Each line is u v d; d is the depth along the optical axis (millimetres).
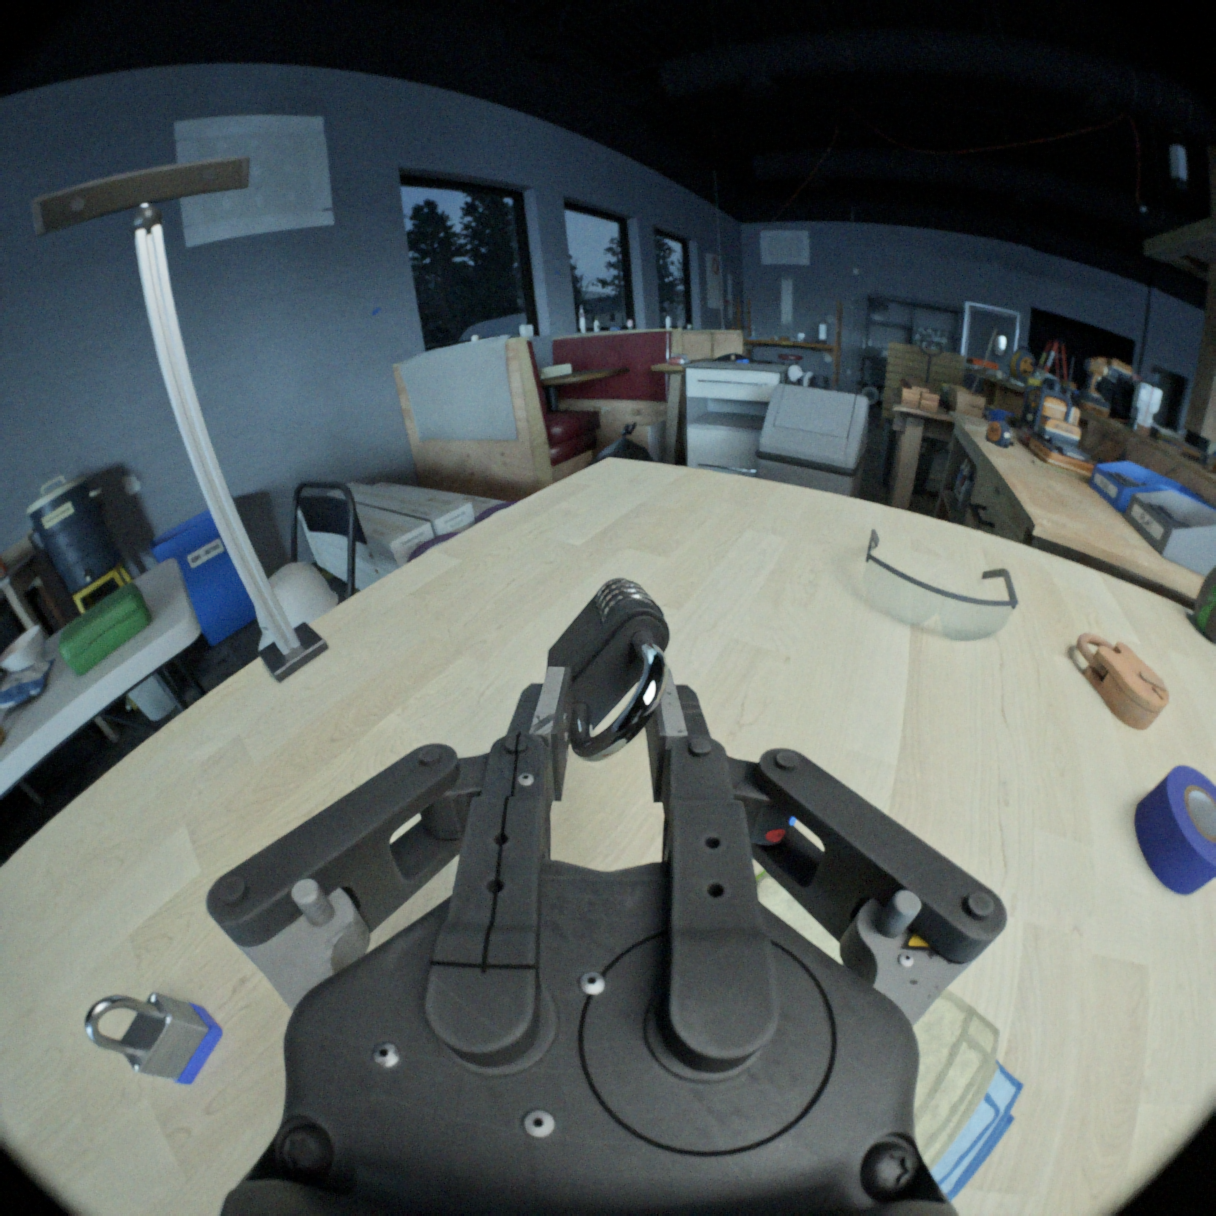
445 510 1701
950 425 1579
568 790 235
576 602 391
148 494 1506
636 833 209
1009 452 839
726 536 474
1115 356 3478
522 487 2366
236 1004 118
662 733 97
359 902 63
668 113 3498
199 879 173
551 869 62
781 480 1381
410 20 1132
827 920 64
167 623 571
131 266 972
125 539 1452
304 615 975
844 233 5118
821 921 65
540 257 3119
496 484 2483
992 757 201
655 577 414
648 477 660
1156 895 82
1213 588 187
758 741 249
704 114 3568
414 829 88
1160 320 2233
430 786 78
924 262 4603
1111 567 430
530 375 2005
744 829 61
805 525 485
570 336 3461
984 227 3581
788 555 429
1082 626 275
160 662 540
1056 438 768
